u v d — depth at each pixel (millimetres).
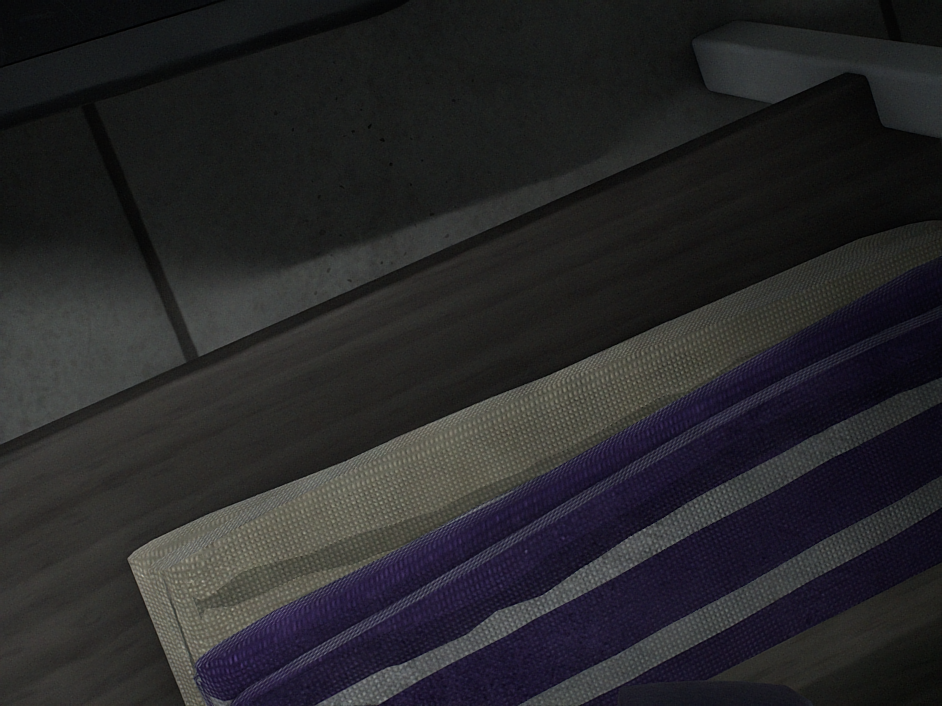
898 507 664
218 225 814
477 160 840
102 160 796
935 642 384
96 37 538
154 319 813
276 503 652
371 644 622
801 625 662
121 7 538
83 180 795
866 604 394
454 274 696
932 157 740
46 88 537
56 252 797
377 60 820
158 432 677
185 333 818
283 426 688
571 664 642
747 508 650
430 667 629
